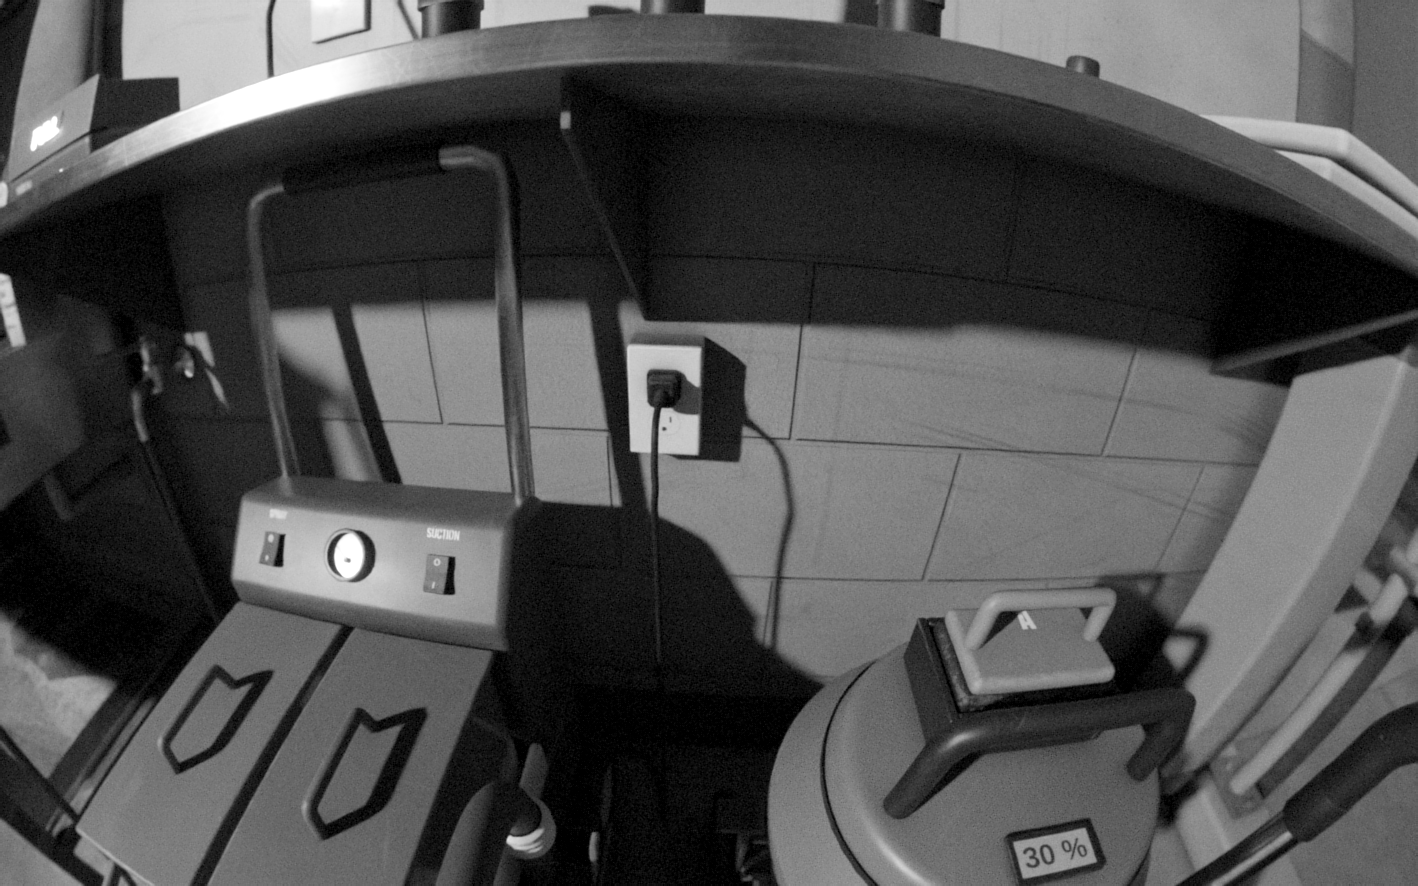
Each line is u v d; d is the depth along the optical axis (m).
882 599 0.724
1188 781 0.659
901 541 0.676
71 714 0.489
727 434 0.616
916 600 0.723
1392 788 0.866
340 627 0.460
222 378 0.611
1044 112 0.201
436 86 0.213
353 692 0.399
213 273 0.539
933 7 0.264
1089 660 0.338
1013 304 0.525
